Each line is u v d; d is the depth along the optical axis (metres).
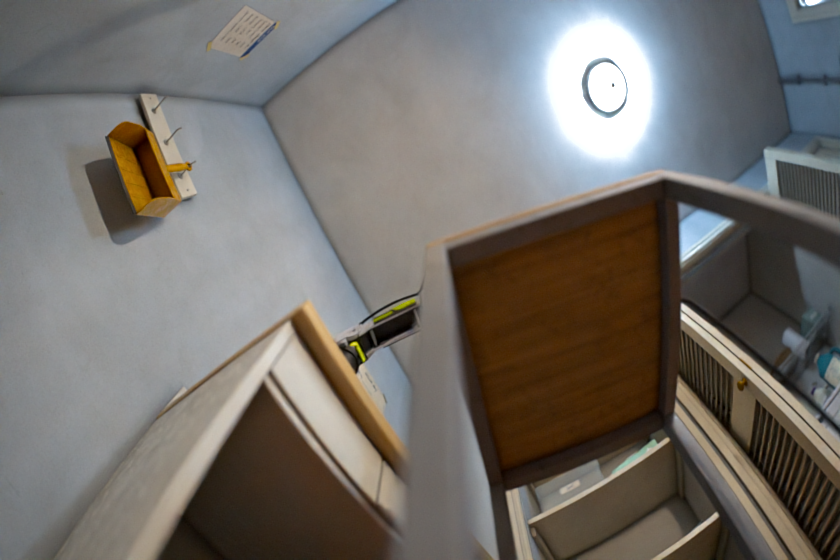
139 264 0.708
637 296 0.492
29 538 0.179
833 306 1.205
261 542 0.517
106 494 0.318
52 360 0.368
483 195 2.010
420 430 0.161
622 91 1.742
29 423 0.268
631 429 0.550
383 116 1.871
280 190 1.710
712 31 1.641
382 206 2.022
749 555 0.255
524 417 0.552
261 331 1.145
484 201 2.020
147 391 0.605
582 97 1.837
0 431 0.200
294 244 1.643
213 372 0.542
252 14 0.995
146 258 0.739
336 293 1.881
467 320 0.498
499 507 0.518
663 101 1.821
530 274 0.479
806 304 1.503
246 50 1.181
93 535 0.200
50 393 0.340
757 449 0.756
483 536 1.179
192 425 0.330
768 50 1.618
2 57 0.221
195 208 1.019
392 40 1.744
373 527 0.485
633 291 0.489
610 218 0.456
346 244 2.085
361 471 0.500
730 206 0.285
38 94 0.390
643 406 0.557
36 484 0.237
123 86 0.727
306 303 0.517
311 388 0.482
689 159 1.926
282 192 1.724
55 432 0.322
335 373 0.533
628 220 0.457
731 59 1.688
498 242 0.437
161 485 0.220
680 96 1.804
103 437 0.437
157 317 0.719
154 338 0.686
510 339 0.508
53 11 0.287
